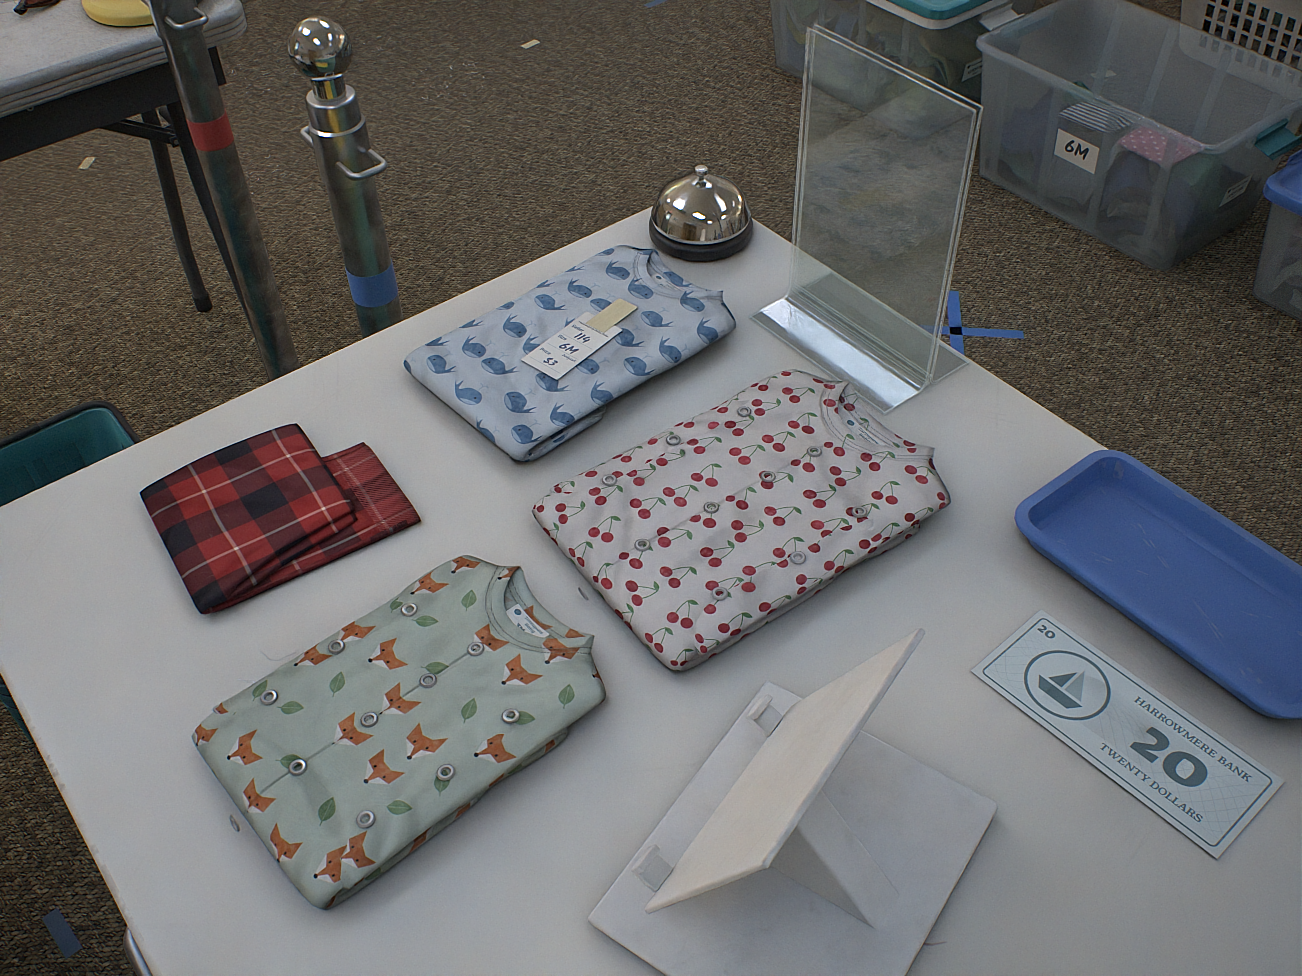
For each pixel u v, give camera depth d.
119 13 1.673
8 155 1.677
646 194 2.705
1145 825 0.630
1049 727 0.671
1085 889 0.607
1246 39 2.986
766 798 0.550
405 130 2.923
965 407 0.855
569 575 0.757
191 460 0.836
